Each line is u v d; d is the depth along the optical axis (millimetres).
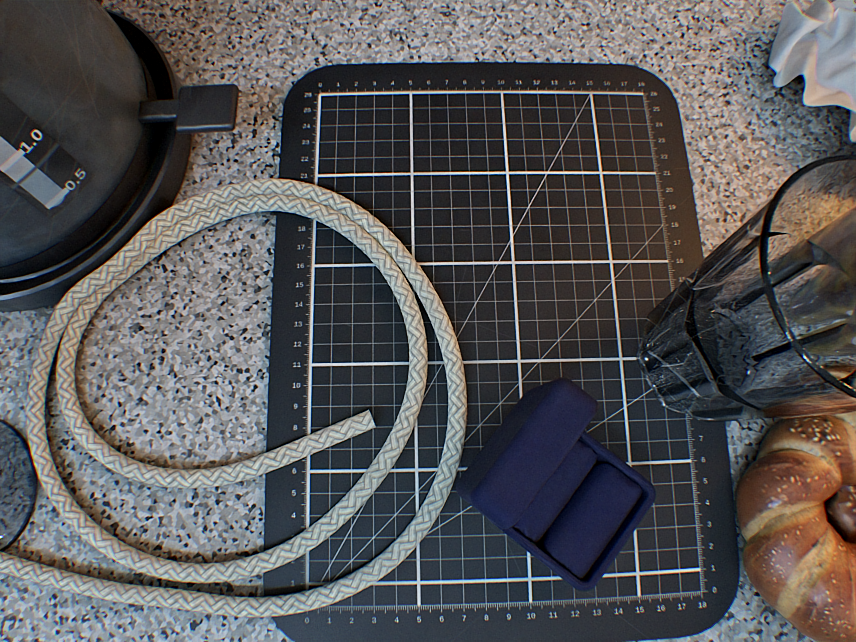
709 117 327
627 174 314
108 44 255
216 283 301
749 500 258
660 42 340
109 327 295
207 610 255
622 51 338
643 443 280
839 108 331
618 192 312
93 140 252
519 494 199
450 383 279
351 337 291
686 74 334
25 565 257
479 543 268
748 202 315
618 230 306
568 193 311
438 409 283
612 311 296
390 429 281
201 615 262
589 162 316
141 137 285
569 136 320
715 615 260
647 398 285
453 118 322
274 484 274
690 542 269
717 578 264
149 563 259
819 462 253
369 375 287
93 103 246
